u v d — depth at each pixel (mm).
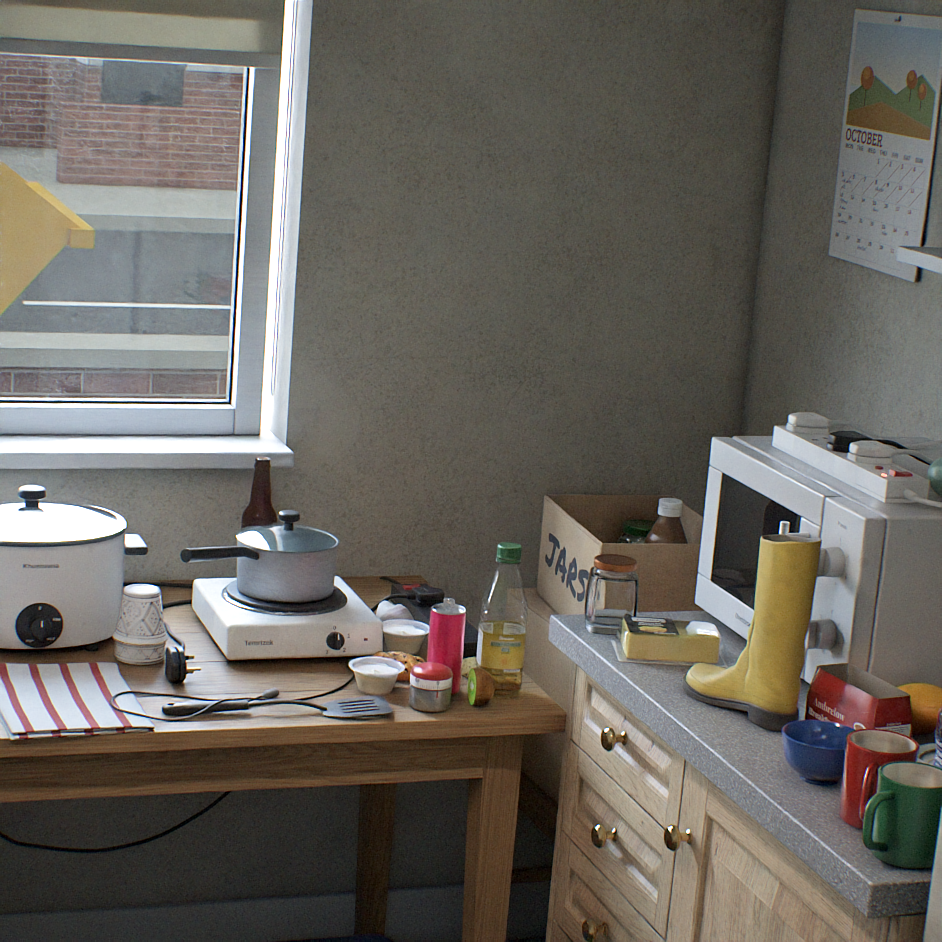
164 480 3710
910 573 2751
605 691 3035
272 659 3329
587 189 3835
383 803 3826
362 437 3809
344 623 3334
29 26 3497
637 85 3818
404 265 3758
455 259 3786
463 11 3682
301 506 3803
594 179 3835
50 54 3511
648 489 4019
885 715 2611
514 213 3801
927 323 3425
